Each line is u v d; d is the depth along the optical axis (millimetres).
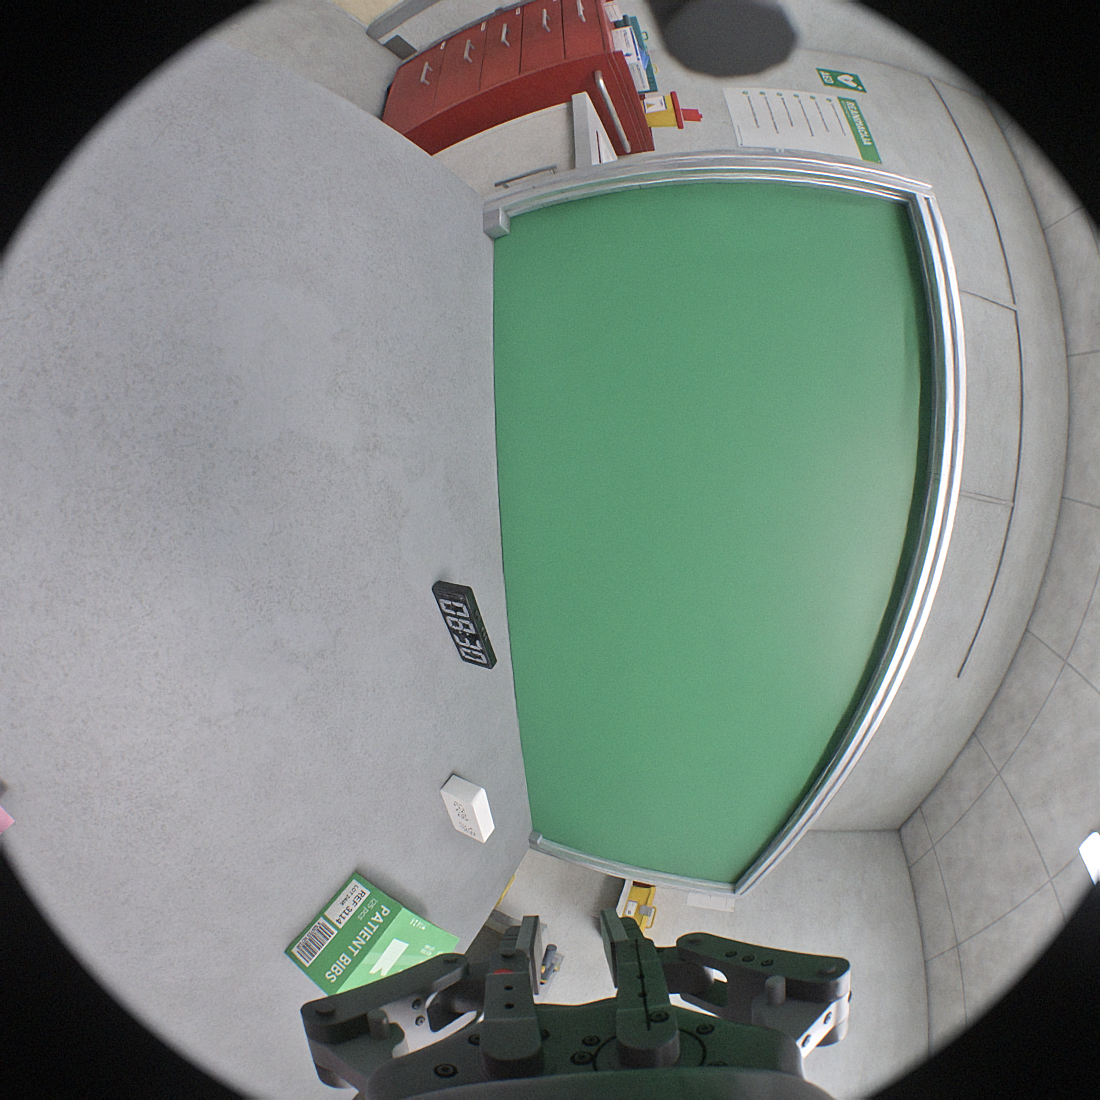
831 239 279
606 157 497
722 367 416
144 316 105
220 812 178
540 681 713
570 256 437
